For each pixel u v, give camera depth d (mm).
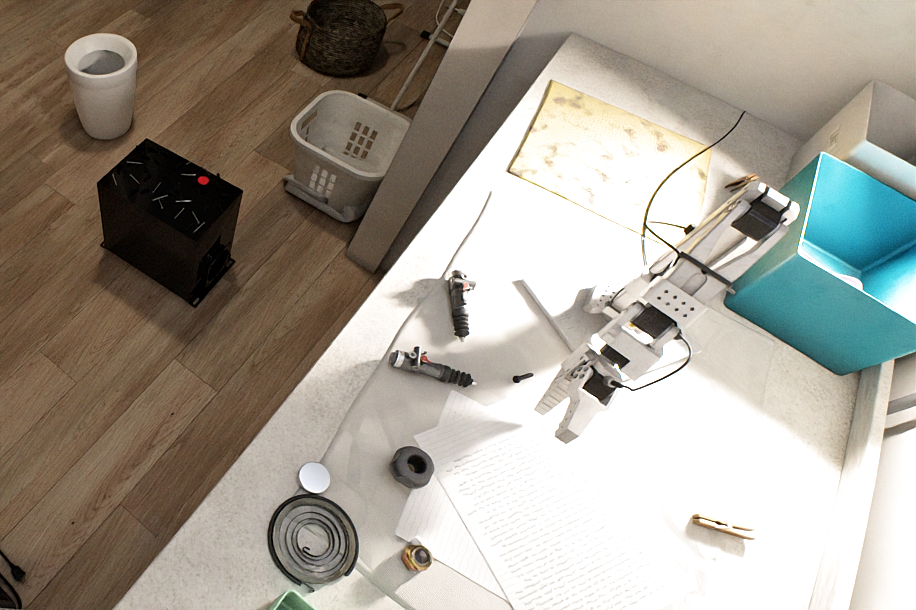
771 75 863
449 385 693
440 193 1527
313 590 583
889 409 692
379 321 743
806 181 693
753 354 690
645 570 573
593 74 978
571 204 829
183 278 1744
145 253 1793
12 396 1710
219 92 2355
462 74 1218
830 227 742
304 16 2319
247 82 2380
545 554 589
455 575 585
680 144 882
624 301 656
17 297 1887
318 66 2364
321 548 608
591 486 621
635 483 621
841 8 742
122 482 1567
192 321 1811
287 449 664
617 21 980
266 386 1689
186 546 616
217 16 2631
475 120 1315
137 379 1720
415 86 2332
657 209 816
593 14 1001
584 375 583
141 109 2322
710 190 833
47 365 1757
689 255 527
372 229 1739
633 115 919
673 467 626
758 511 595
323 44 2273
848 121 738
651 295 545
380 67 2401
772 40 832
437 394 688
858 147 680
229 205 1604
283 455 661
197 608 585
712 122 909
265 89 2353
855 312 606
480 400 681
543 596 568
